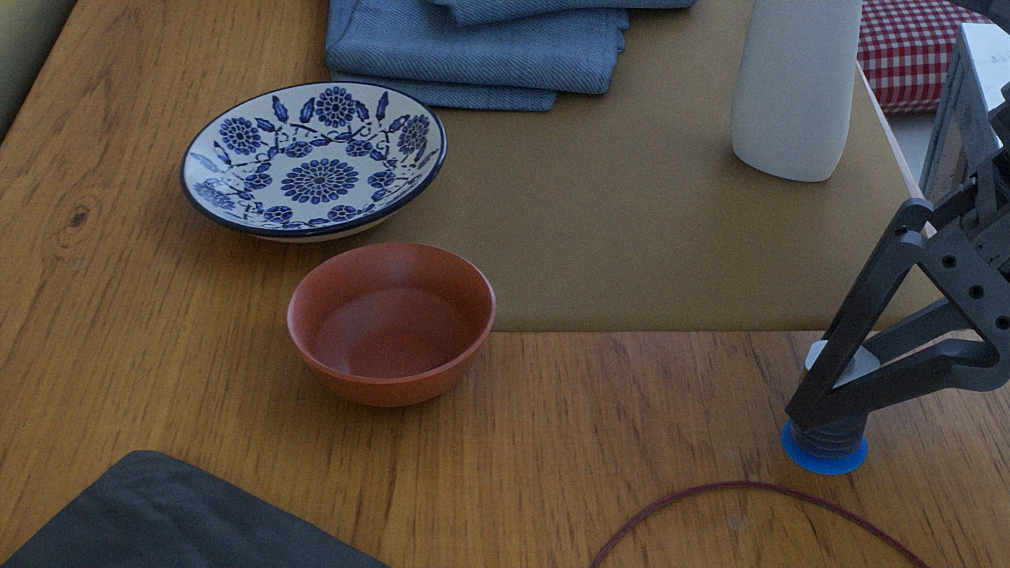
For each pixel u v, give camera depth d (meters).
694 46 0.667
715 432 0.449
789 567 0.402
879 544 0.409
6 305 0.510
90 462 0.442
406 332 0.483
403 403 0.439
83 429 0.455
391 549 0.411
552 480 0.433
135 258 0.533
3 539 0.416
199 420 0.458
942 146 0.928
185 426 0.455
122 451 0.446
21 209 0.562
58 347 0.490
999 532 0.412
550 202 0.559
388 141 0.575
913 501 0.423
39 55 0.720
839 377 0.412
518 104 0.619
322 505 0.425
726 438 0.447
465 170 0.580
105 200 0.566
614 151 0.590
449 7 0.648
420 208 0.557
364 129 0.583
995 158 0.449
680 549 0.409
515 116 0.616
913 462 0.436
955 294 0.362
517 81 0.621
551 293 0.510
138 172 0.583
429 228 0.546
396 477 0.435
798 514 0.419
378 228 0.546
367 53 0.621
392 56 0.621
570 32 0.660
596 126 0.608
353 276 0.481
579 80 0.621
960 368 0.368
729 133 0.601
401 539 0.414
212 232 0.546
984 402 0.459
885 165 0.578
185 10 0.709
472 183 0.572
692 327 0.493
